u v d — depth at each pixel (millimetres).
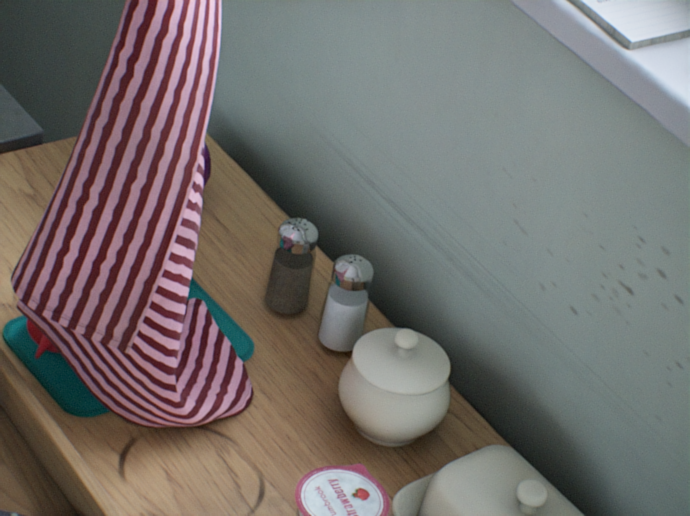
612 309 1511
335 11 1725
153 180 1395
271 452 1531
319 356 1632
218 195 1789
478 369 1679
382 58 1683
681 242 1427
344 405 1542
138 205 1404
